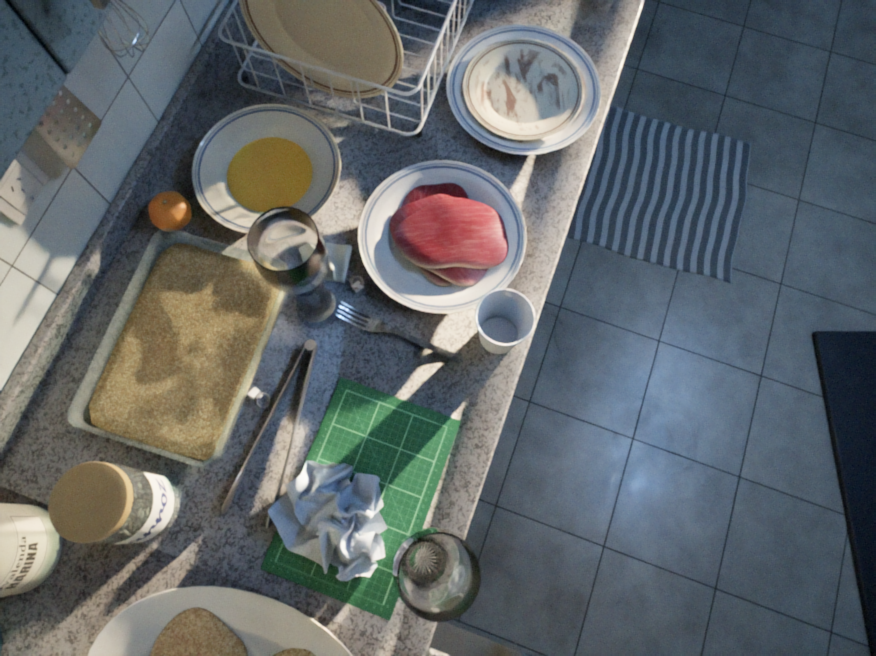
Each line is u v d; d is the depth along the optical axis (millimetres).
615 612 1652
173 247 949
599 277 1934
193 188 1006
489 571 1680
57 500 707
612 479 1754
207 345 903
